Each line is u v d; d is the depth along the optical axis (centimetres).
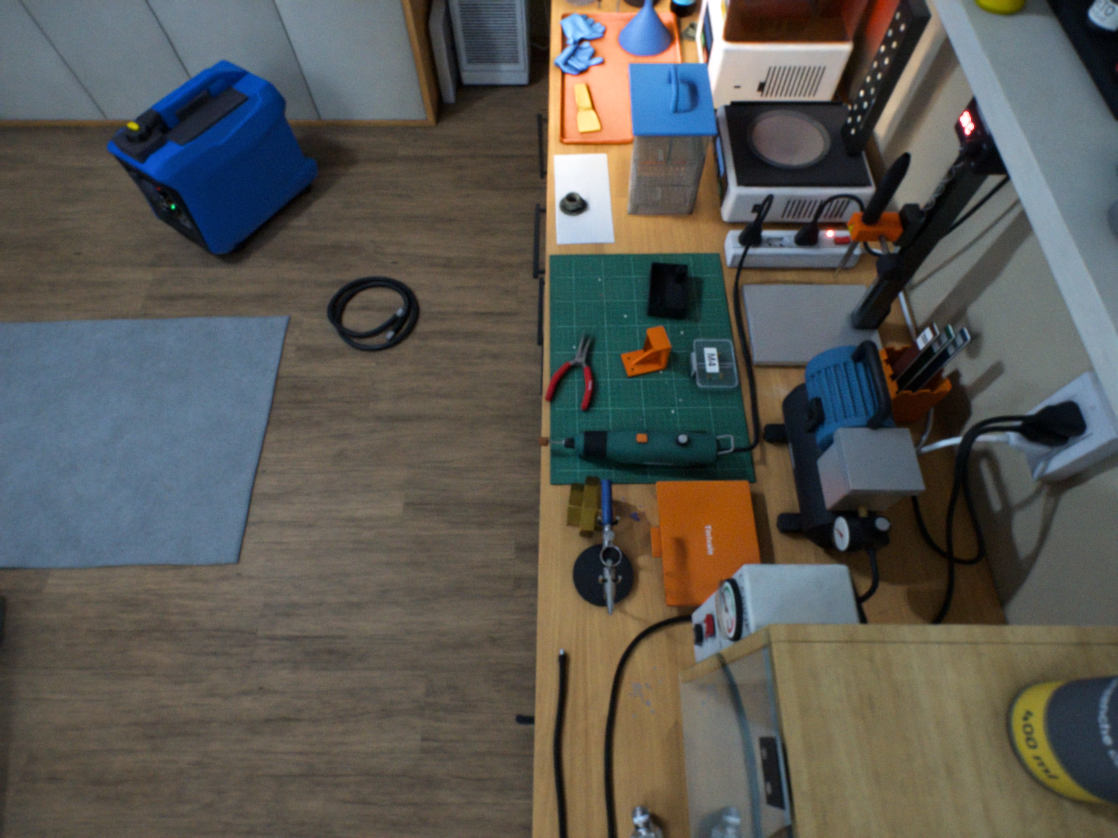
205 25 206.4
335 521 169.2
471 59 238.6
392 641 155.2
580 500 80.1
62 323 198.8
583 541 84.4
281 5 200.5
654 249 107.3
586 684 76.4
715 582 79.3
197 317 199.5
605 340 98.6
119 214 220.3
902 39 87.6
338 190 224.7
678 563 80.4
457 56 238.3
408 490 173.1
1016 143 50.5
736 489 84.9
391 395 186.6
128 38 210.5
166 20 205.0
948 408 91.8
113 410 184.5
